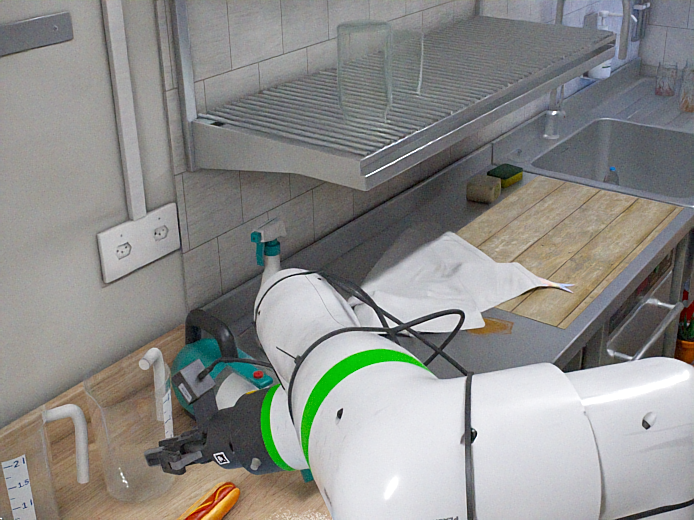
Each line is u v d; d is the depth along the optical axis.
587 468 0.604
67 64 1.421
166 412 1.373
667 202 2.391
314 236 2.051
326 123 1.588
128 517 1.371
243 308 1.871
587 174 3.068
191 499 1.405
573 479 0.601
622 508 0.638
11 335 1.448
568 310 1.874
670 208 2.344
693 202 2.381
